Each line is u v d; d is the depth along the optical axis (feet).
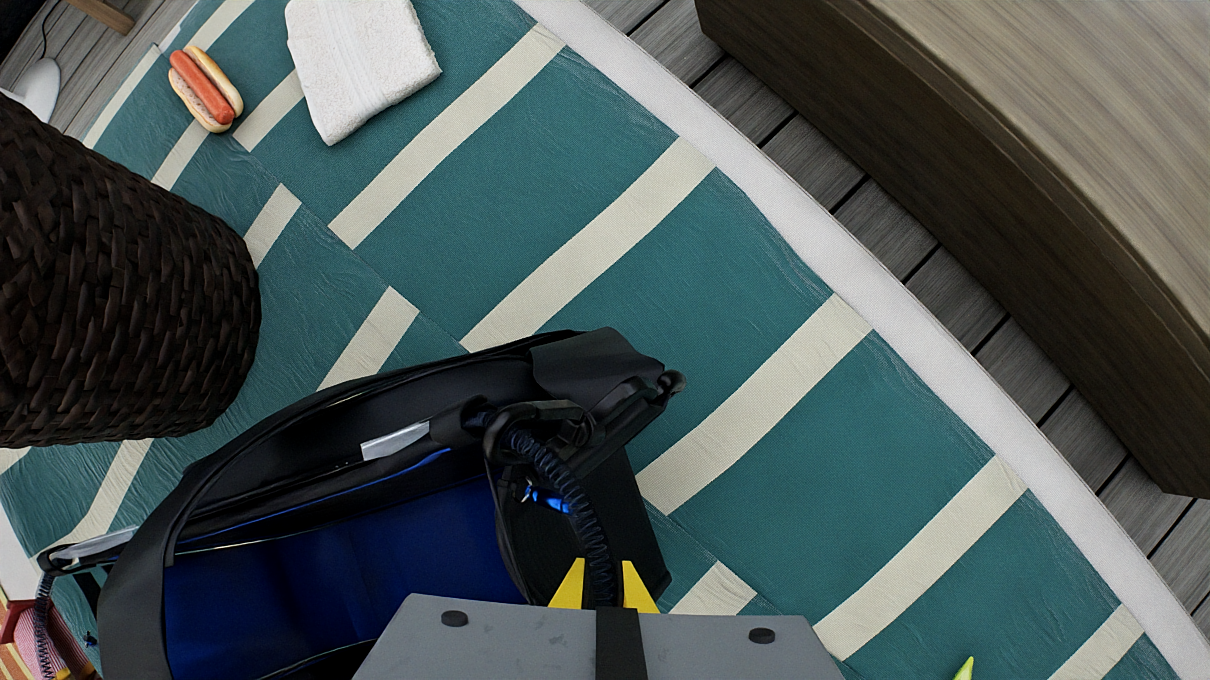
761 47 3.186
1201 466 2.311
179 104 2.168
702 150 1.777
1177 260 1.791
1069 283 2.397
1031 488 1.508
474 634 0.505
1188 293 1.772
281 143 2.041
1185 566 2.865
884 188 3.358
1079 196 1.924
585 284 1.781
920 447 1.569
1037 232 2.344
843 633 1.548
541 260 1.812
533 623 0.536
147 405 1.589
